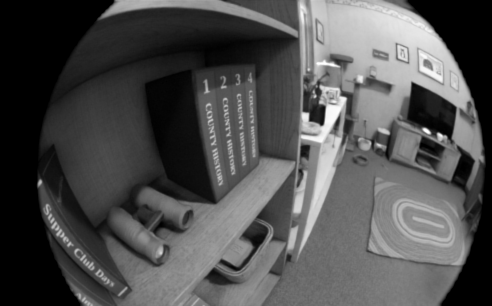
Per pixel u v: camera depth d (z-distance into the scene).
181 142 0.286
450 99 1.079
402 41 1.194
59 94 0.085
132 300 0.142
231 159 0.333
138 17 0.062
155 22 0.091
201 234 0.269
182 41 0.217
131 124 0.302
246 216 0.303
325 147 1.345
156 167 0.400
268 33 0.247
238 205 0.326
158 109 0.278
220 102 0.264
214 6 0.105
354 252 0.991
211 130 0.266
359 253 0.976
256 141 0.397
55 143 0.122
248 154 0.382
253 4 0.265
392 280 0.718
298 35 0.278
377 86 1.874
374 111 2.099
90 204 0.232
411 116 1.582
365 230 1.131
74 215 0.119
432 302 0.356
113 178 0.288
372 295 0.682
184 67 0.374
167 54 0.308
